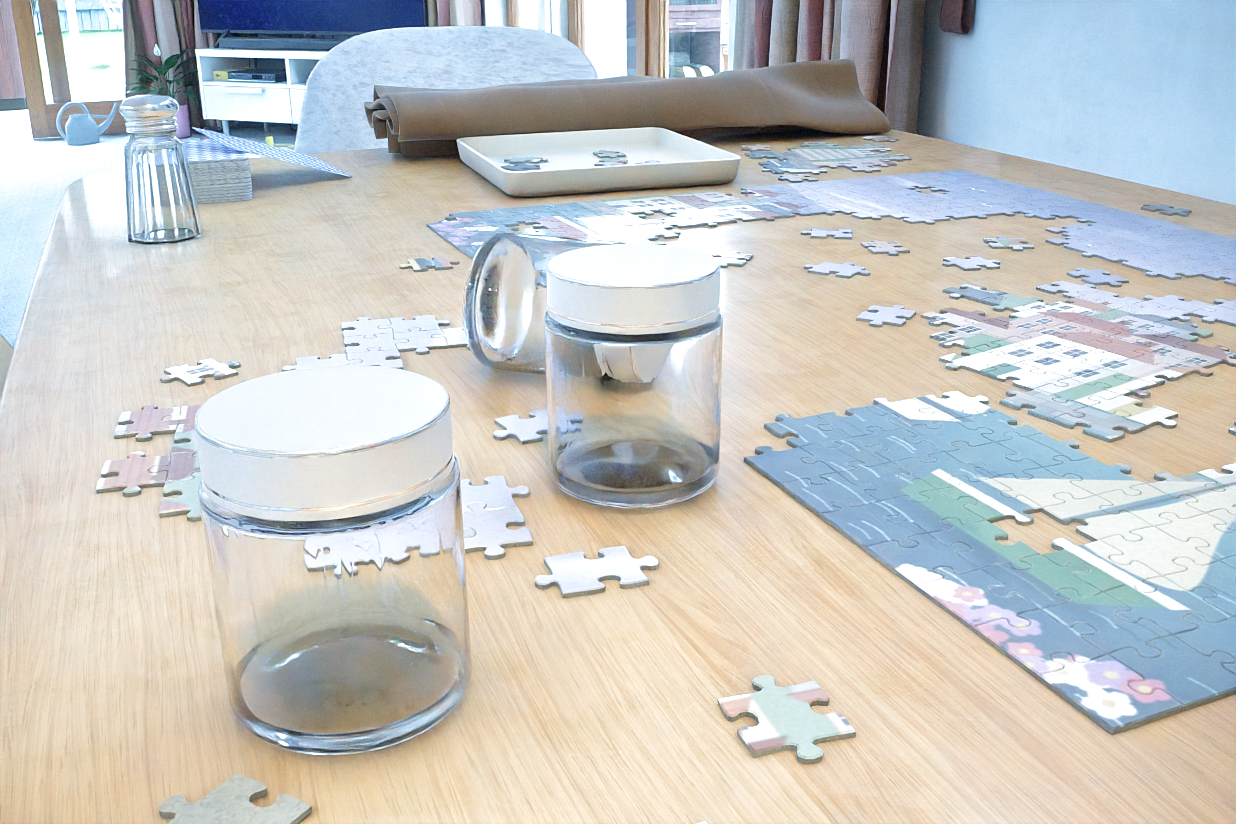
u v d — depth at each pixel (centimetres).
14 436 48.8
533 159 108.8
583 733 30.2
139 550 39.4
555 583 37.1
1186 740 29.6
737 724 30.5
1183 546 38.9
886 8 252.9
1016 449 46.6
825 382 54.5
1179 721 30.4
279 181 102.8
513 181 93.9
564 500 42.9
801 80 127.2
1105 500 42.2
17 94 788.4
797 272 72.9
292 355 58.4
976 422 49.3
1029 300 66.3
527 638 34.3
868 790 28.0
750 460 45.7
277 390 29.8
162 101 78.7
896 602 36.1
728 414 50.8
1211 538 39.4
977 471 44.7
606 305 39.4
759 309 65.5
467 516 41.3
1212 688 31.4
